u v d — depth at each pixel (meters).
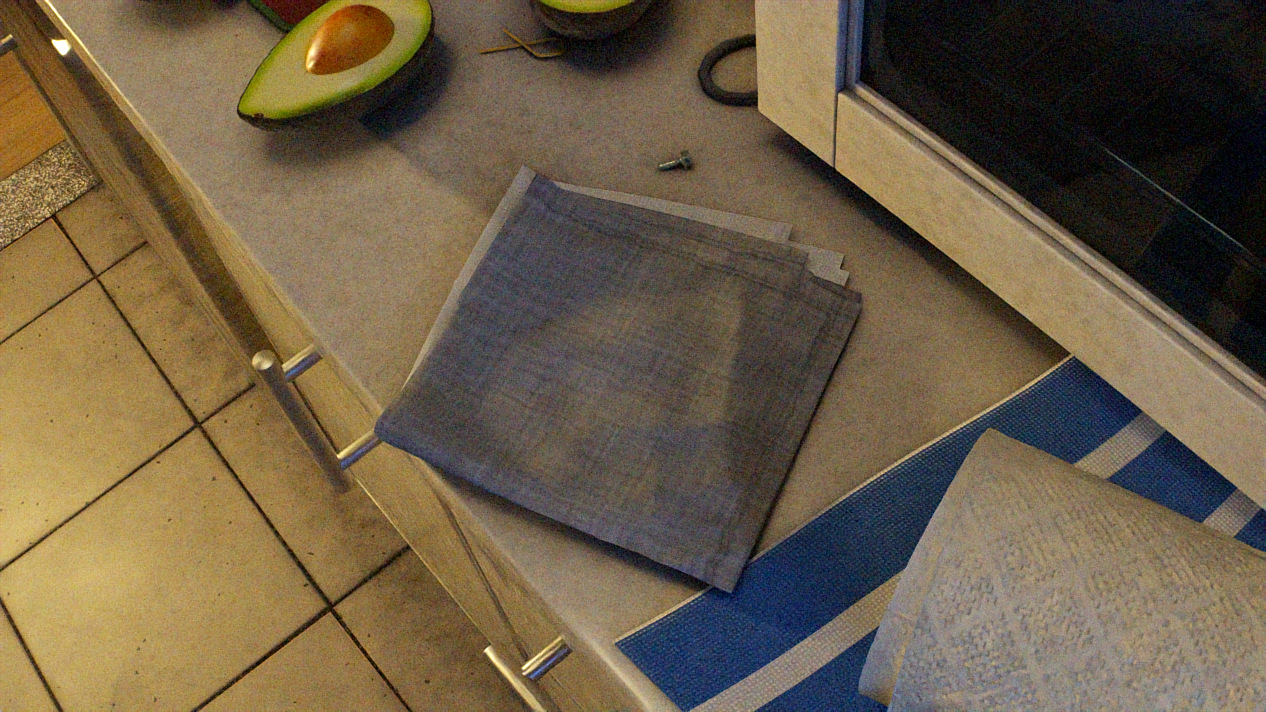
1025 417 0.456
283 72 0.552
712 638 0.421
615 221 0.515
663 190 0.534
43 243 1.622
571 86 0.572
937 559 0.337
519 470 0.451
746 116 0.553
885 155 0.472
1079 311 0.431
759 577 0.432
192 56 0.610
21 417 1.470
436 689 1.244
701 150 0.544
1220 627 0.315
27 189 1.681
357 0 0.574
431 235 0.532
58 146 1.722
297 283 0.524
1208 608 0.319
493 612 0.915
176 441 1.433
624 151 0.548
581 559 0.445
